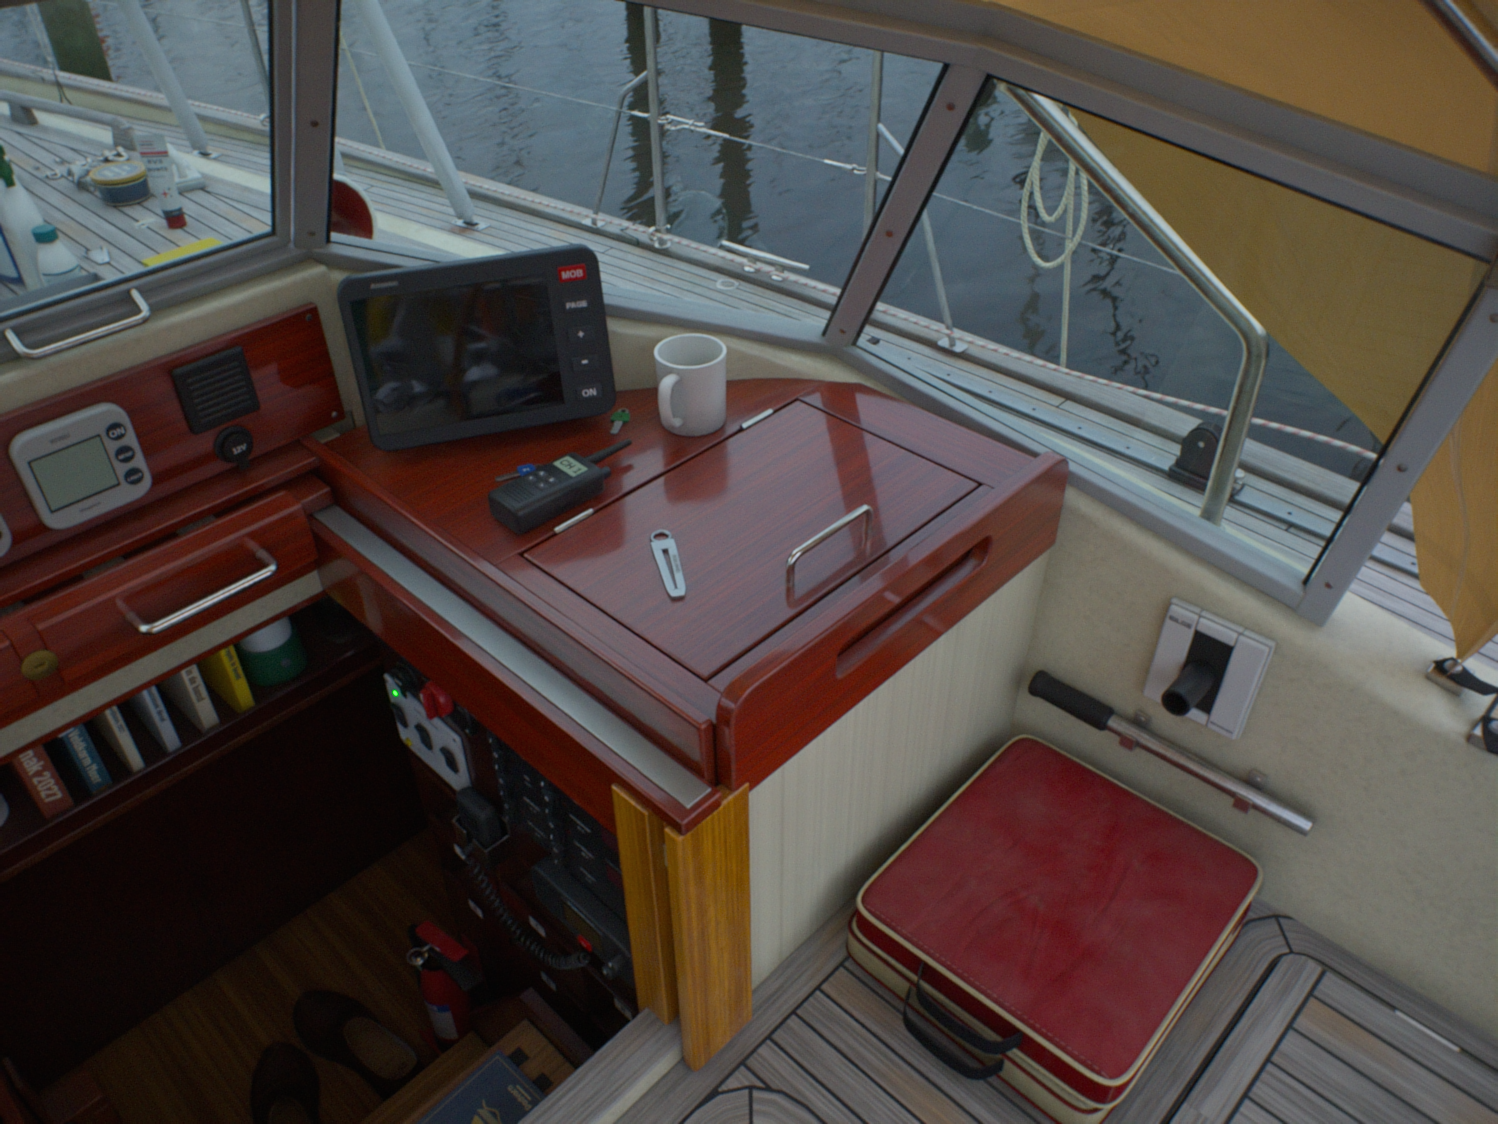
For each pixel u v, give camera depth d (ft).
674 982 3.850
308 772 6.412
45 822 4.707
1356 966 4.267
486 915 5.359
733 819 3.384
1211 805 4.492
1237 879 4.224
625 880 3.613
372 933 6.719
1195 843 4.357
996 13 3.365
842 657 3.581
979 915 4.079
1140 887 4.178
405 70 8.984
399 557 4.111
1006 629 4.539
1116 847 4.324
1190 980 3.901
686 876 3.324
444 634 3.802
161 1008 6.364
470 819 4.551
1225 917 4.092
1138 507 4.236
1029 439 4.446
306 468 4.324
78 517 3.861
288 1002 6.382
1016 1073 3.864
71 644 3.704
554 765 3.650
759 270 8.756
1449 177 2.935
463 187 9.717
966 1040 3.809
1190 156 3.359
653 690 3.299
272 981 6.485
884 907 4.109
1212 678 4.160
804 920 4.307
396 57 8.894
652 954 3.738
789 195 19.704
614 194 19.868
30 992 5.706
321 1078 6.037
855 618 3.419
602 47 27.306
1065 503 4.381
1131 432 7.180
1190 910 4.107
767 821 3.741
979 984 3.867
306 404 4.360
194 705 5.061
